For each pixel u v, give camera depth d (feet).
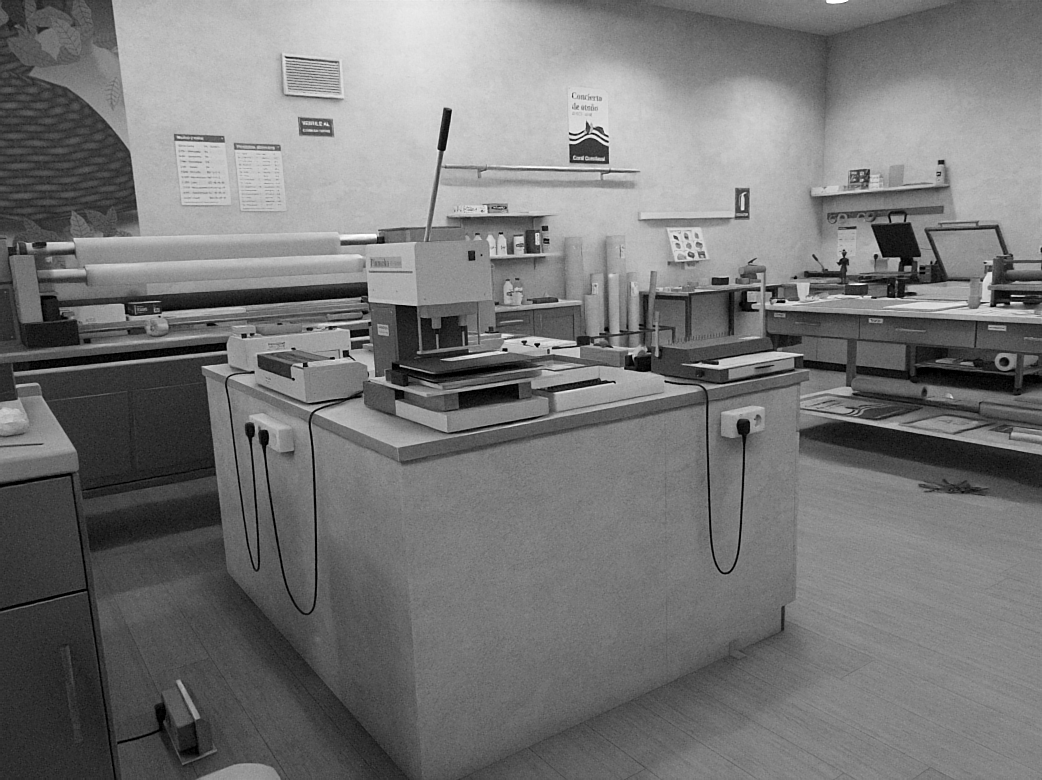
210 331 12.776
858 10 23.886
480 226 20.237
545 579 7.083
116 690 8.436
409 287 6.827
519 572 6.909
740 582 8.625
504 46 19.975
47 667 4.305
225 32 16.308
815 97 26.884
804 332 16.696
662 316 24.185
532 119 20.707
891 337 15.133
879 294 18.004
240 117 16.677
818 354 26.360
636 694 7.928
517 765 6.969
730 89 24.594
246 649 9.206
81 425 11.394
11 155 14.518
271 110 17.010
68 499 4.261
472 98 19.656
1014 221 22.860
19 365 11.204
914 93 24.701
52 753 4.373
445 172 19.496
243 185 16.862
